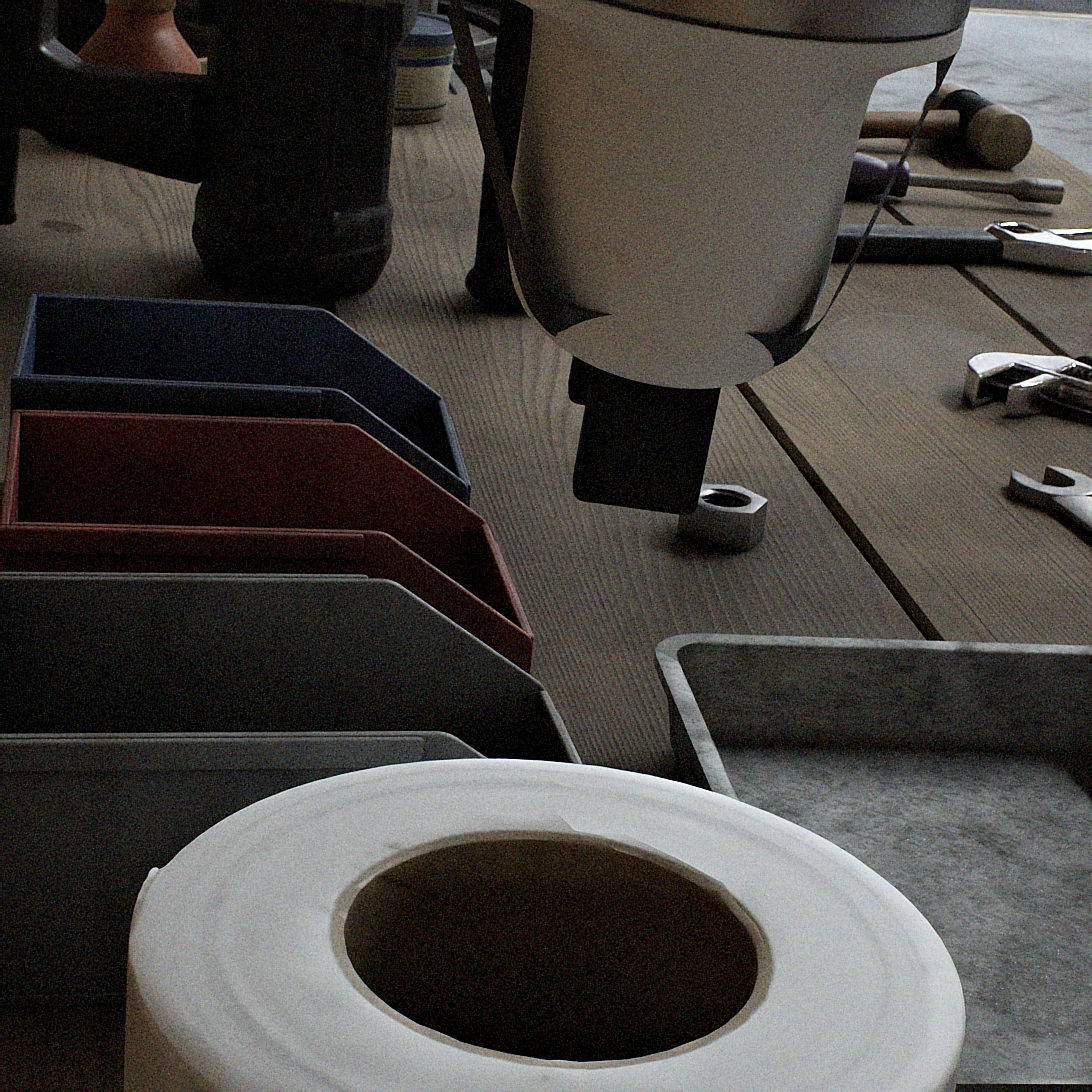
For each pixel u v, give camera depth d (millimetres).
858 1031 430
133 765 584
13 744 576
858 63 344
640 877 484
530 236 372
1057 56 7543
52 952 601
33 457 798
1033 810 750
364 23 1156
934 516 1002
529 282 367
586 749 770
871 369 1190
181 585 677
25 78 1206
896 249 1389
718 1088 409
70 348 928
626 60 344
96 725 687
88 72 1211
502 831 488
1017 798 757
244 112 1174
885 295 1324
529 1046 503
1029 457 1085
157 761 585
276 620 687
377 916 472
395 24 1168
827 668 778
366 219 1208
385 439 855
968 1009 638
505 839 486
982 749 787
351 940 461
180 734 588
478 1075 407
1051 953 669
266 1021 417
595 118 353
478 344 1170
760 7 336
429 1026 495
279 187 1188
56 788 585
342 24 1158
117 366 933
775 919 464
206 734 589
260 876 462
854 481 1033
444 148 1567
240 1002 422
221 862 467
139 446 803
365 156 1197
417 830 484
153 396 835
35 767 579
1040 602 923
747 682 776
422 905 482
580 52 351
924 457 1072
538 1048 504
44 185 1382
